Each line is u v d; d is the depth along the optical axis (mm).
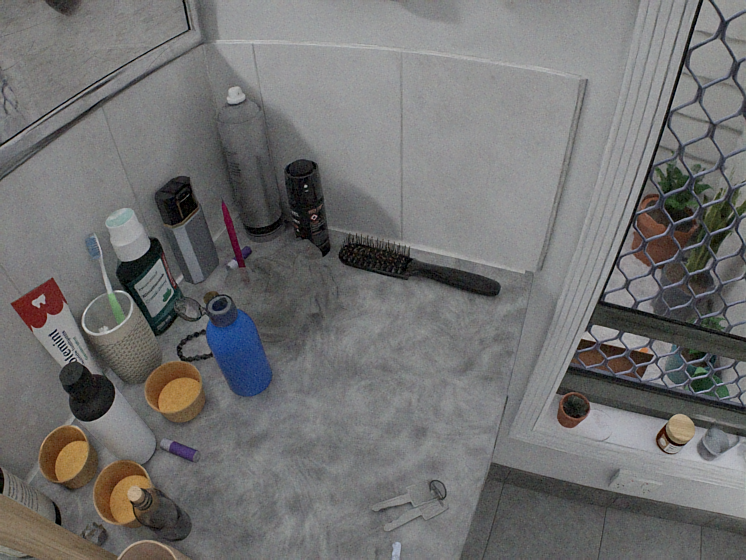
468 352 595
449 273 669
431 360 589
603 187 543
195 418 534
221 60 610
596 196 555
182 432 520
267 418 536
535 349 816
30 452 463
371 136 623
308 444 513
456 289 670
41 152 411
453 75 524
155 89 545
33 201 418
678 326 784
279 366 586
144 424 490
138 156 553
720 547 1023
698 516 1035
